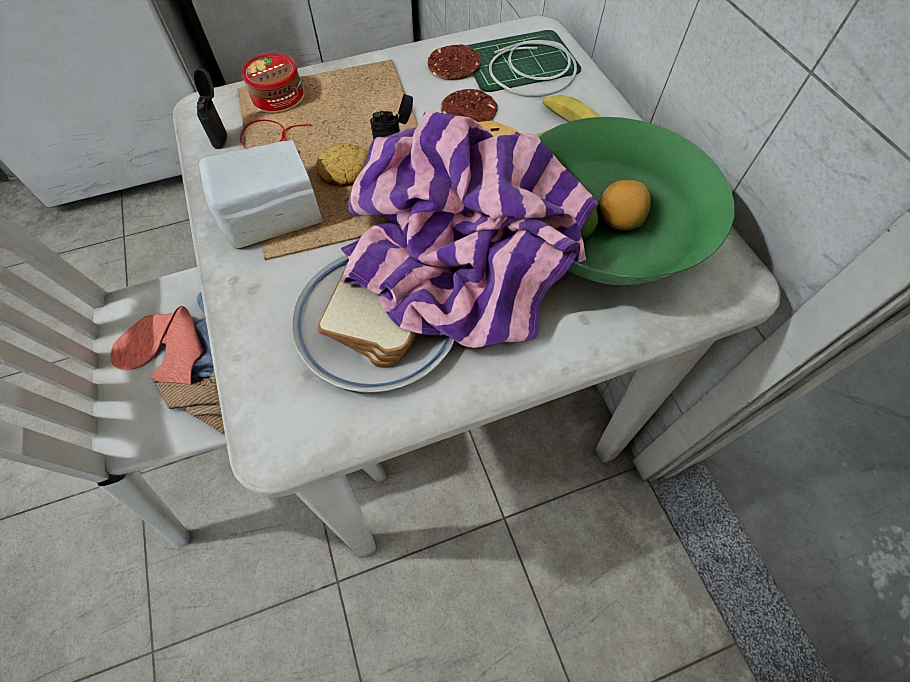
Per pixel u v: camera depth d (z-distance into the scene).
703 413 0.915
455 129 0.598
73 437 1.296
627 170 0.698
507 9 1.181
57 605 1.111
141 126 1.507
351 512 0.815
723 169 0.713
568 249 0.543
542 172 0.638
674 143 0.657
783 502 1.205
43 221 1.649
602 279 0.582
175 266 1.556
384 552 1.159
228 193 0.623
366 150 0.766
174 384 0.854
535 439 1.285
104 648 1.071
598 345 0.607
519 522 1.188
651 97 0.809
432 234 0.610
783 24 0.567
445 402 0.574
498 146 0.610
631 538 1.169
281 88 0.781
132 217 1.654
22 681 1.044
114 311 0.957
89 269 1.554
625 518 1.191
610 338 0.612
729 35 0.637
